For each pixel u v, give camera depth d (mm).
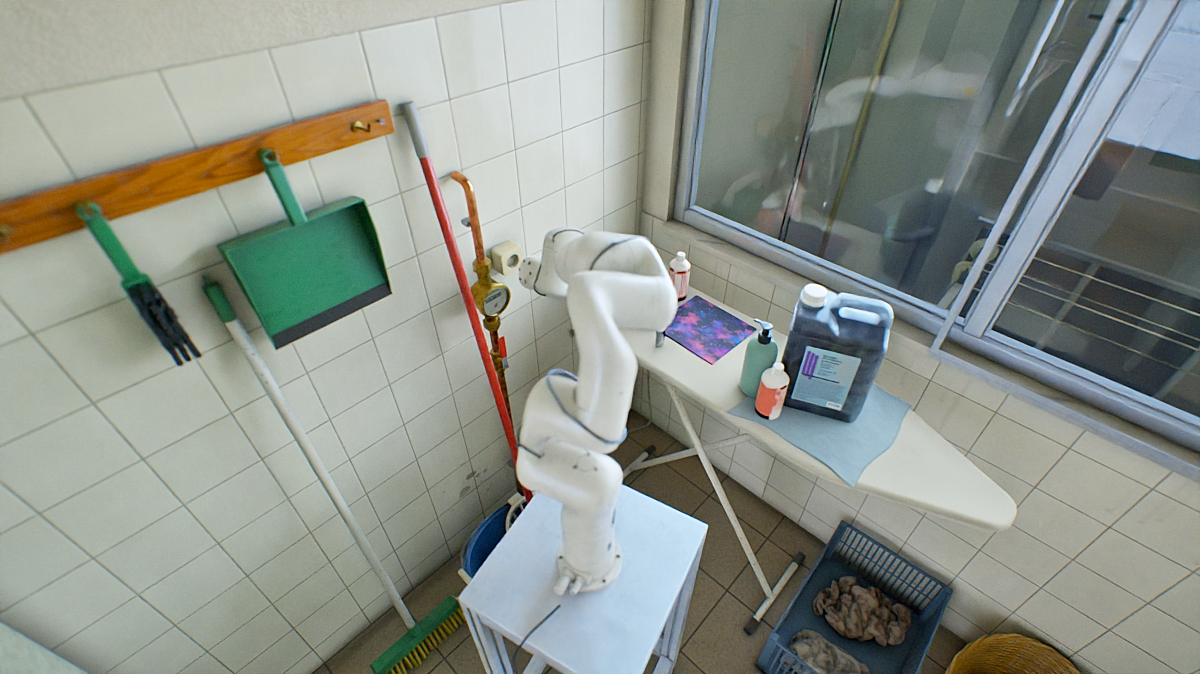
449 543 1872
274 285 1002
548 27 1227
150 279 854
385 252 1185
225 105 861
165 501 1080
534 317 1654
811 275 1526
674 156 1629
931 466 1188
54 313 824
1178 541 1176
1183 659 1289
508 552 1103
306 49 906
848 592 1793
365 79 995
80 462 940
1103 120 970
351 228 1069
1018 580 1494
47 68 707
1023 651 1553
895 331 1374
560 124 1383
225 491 1165
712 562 1915
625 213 1751
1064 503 1306
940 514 1122
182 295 938
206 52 816
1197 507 1121
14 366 818
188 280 934
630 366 824
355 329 1218
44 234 757
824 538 1962
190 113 834
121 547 1057
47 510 936
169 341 926
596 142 1507
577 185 1529
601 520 916
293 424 1129
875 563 1795
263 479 1220
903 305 1389
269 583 1369
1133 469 1169
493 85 1192
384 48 995
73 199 762
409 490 1596
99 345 883
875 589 1781
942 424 1426
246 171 901
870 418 1285
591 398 829
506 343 1614
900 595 1793
